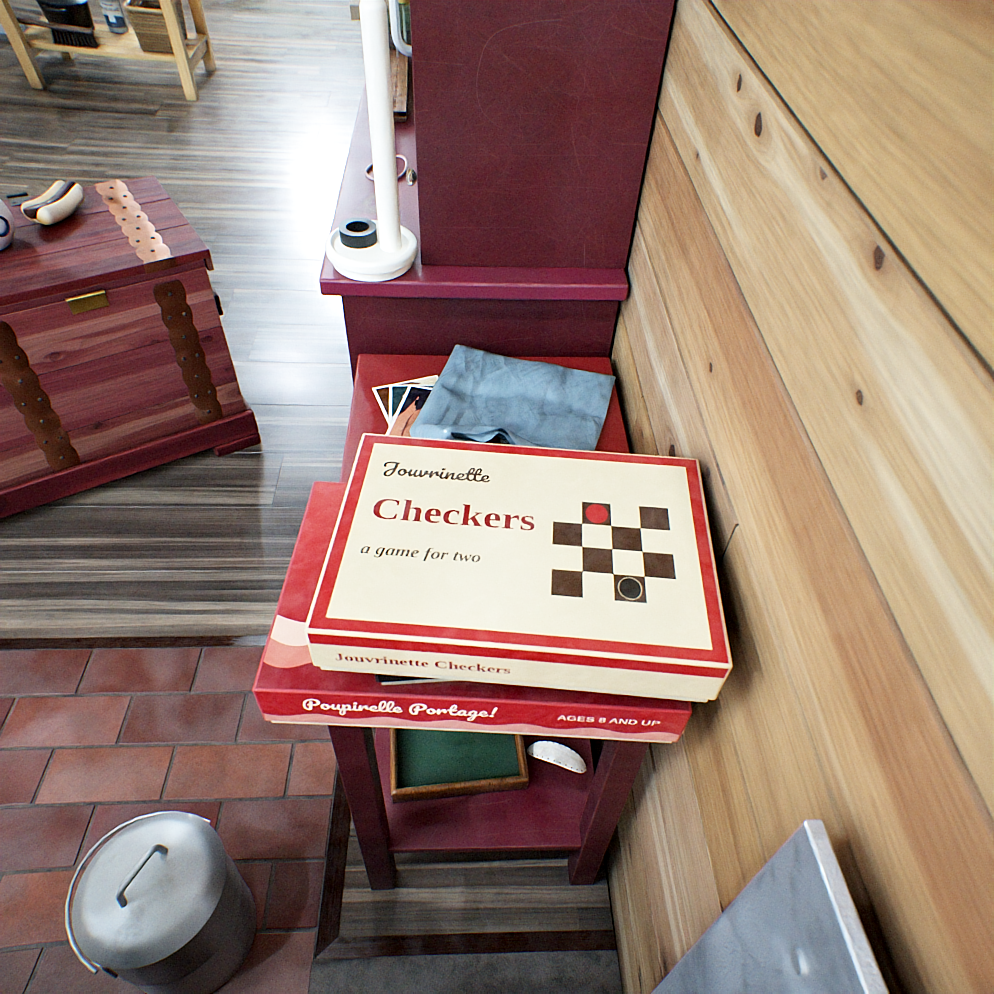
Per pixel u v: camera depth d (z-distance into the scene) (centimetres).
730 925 57.0
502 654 59.8
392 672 63.9
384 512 68.2
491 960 115.1
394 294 105.8
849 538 47.3
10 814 126.9
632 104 92.9
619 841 115.4
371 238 104.4
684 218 82.2
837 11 50.2
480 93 91.4
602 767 94.6
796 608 54.6
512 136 95.1
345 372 213.2
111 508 174.9
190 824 102.1
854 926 40.8
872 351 44.8
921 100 40.9
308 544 79.6
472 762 118.3
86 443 167.4
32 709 139.5
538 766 119.1
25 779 130.9
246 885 115.6
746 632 64.0
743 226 65.1
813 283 52.3
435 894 121.9
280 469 185.8
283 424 197.1
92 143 305.3
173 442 177.6
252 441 189.8
